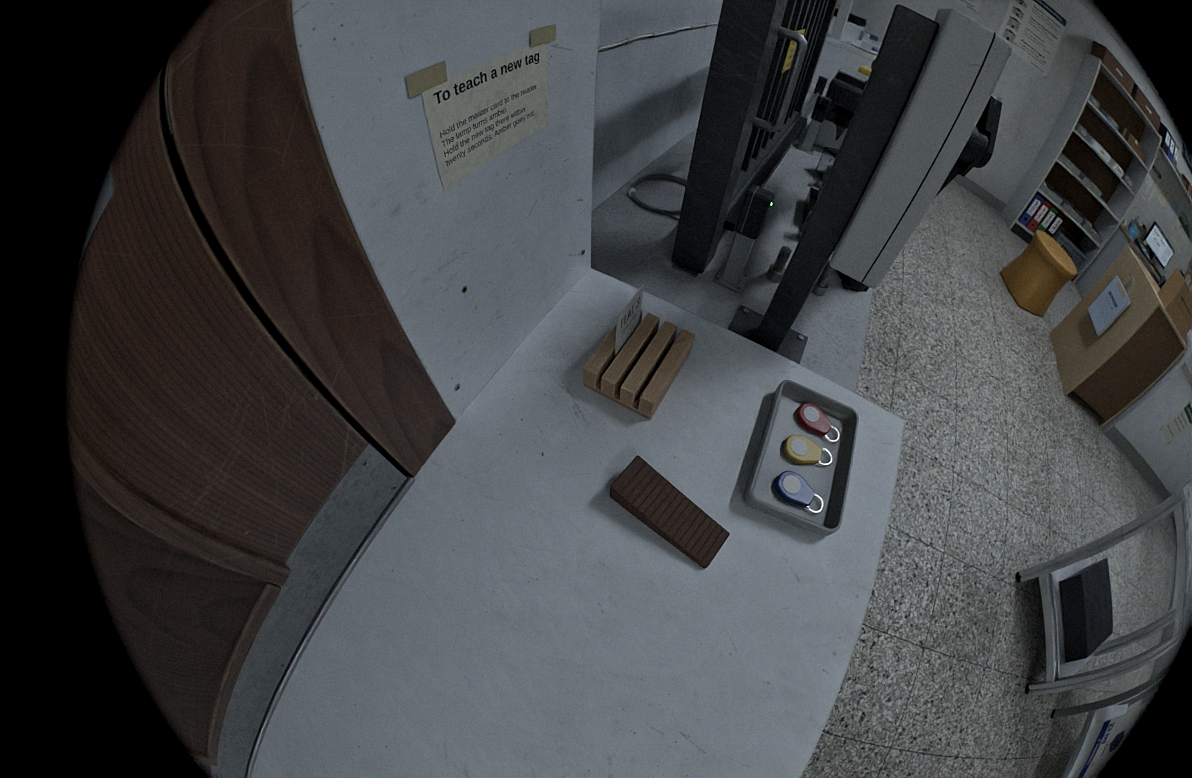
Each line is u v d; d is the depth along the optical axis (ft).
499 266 1.131
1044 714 2.225
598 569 1.105
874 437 1.444
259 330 0.504
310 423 0.697
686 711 0.916
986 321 5.375
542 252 1.312
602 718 0.885
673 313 1.639
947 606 3.029
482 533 1.112
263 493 0.608
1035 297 5.571
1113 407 4.233
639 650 0.998
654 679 0.958
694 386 1.467
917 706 2.514
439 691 0.853
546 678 0.926
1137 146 3.468
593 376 1.331
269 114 0.337
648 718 0.897
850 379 1.960
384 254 0.722
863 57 4.465
